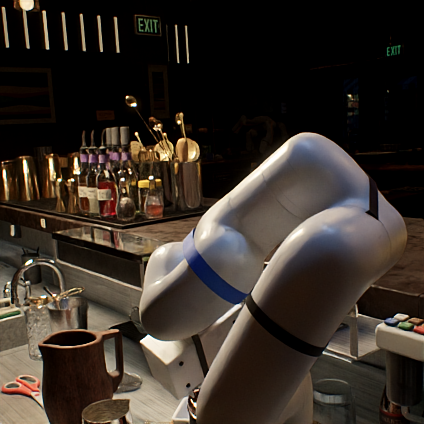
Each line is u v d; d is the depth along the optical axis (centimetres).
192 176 167.9
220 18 919.5
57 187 182.3
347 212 49.3
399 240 53.4
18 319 177.1
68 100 555.6
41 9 526.0
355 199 53.9
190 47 886.9
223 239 58.7
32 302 141.3
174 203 171.1
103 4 571.5
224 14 924.0
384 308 86.0
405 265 97.7
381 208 53.7
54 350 100.7
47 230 184.2
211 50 913.6
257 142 995.5
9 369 136.1
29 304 141.3
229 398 51.9
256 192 58.3
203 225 62.2
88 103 580.0
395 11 857.5
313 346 47.5
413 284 86.3
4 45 512.4
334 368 108.8
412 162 719.2
